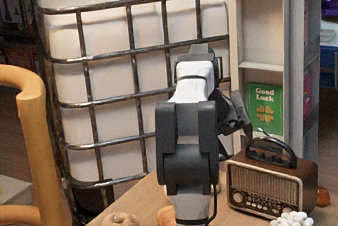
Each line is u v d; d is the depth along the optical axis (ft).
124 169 9.146
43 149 6.029
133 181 9.274
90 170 8.996
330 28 12.998
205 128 2.741
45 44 8.451
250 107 6.237
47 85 8.919
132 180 9.133
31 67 14.767
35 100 5.817
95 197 9.176
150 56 8.605
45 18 8.968
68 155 9.151
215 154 2.733
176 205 2.869
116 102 8.699
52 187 6.228
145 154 9.086
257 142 6.395
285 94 5.866
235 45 6.083
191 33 8.712
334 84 12.131
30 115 5.848
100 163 8.894
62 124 8.988
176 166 2.756
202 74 3.173
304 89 6.131
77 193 9.275
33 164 6.086
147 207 4.802
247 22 5.910
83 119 8.656
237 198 4.572
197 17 8.542
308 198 4.340
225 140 9.535
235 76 6.225
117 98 8.565
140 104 8.760
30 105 5.808
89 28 8.213
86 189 9.003
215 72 3.431
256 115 6.235
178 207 2.874
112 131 8.848
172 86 8.838
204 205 2.854
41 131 5.956
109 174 9.095
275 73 5.961
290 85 5.923
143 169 9.205
